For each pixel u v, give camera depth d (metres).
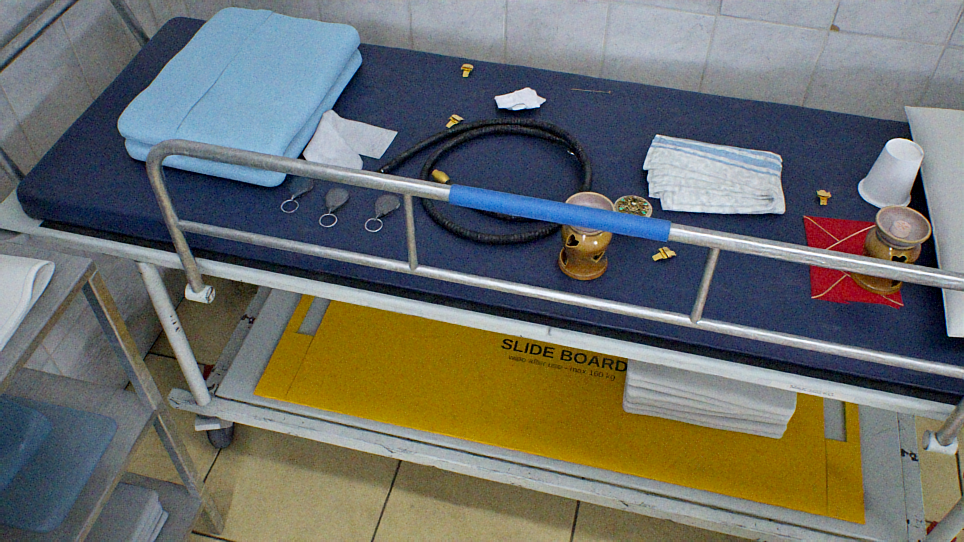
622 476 1.677
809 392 1.282
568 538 1.862
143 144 1.432
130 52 1.891
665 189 1.397
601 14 1.660
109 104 1.579
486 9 1.714
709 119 1.551
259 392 1.800
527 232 1.337
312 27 1.595
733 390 1.654
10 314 1.156
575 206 1.071
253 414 1.784
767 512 1.627
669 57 1.692
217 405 1.799
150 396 1.466
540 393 1.799
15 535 1.336
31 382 1.529
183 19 1.770
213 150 1.147
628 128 1.530
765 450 1.709
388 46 1.839
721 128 1.532
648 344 1.280
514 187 1.428
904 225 1.215
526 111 1.564
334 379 1.822
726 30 1.620
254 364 1.855
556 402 1.785
